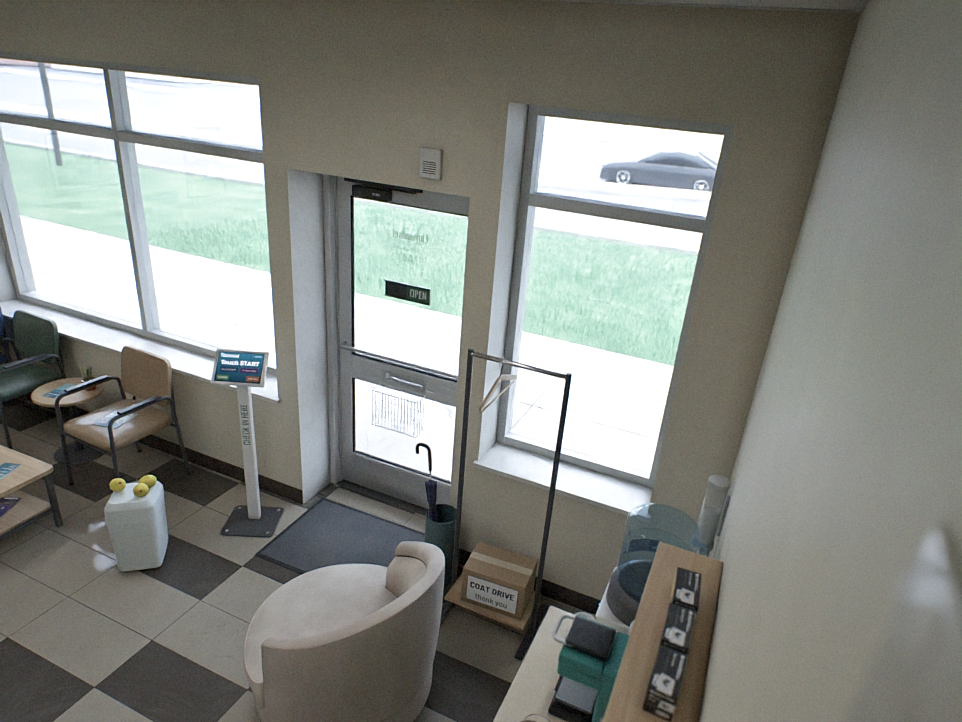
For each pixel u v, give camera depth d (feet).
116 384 15.170
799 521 2.634
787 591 2.498
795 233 8.189
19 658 9.841
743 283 8.656
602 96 8.558
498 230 9.865
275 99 10.645
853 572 1.638
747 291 8.671
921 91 2.384
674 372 10.338
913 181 2.121
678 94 8.179
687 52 7.975
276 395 13.205
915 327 1.647
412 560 9.676
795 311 5.546
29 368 15.283
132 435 13.092
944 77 2.057
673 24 7.932
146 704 9.321
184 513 13.302
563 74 8.661
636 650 5.287
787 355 5.217
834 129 6.509
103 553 12.048
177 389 14.314
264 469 14.055
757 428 6.537
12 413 16.318
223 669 9.967
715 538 9.461
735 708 3.079
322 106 10.331
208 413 14.167
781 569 2.776
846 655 1.516
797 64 7.558
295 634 8.983
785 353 5.464
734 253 8.570
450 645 10.764
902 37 3.265
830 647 1.673
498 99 9.137
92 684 9.541
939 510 1.174
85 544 12.226
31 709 9.103
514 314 11.150
